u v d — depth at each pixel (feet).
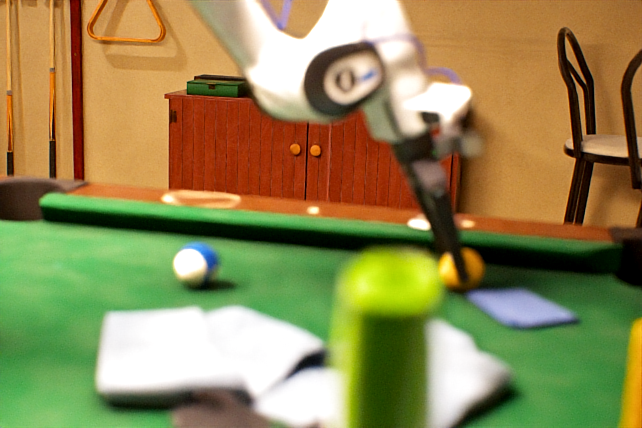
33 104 12.291
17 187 5.228
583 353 3.341
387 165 10.264
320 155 10.408
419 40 11.009
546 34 10.679
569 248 4.288
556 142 10.915
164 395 2.719
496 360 3.240
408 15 10.974
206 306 3.685
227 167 10.681
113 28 11.817
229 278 4.069
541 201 11.102
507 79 10.883
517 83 10.868
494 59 10.866
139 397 2.716
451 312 3.733
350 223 4.587
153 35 11.720
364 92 3.457
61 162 12.385
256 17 3.649
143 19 11.704
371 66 3.460
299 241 4.619
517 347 3.374
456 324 3.594
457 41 10.915
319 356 3.119
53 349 3.176
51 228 4.809
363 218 4.699
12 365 3.026
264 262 4.341
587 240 4.432
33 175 12.518
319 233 4.539
